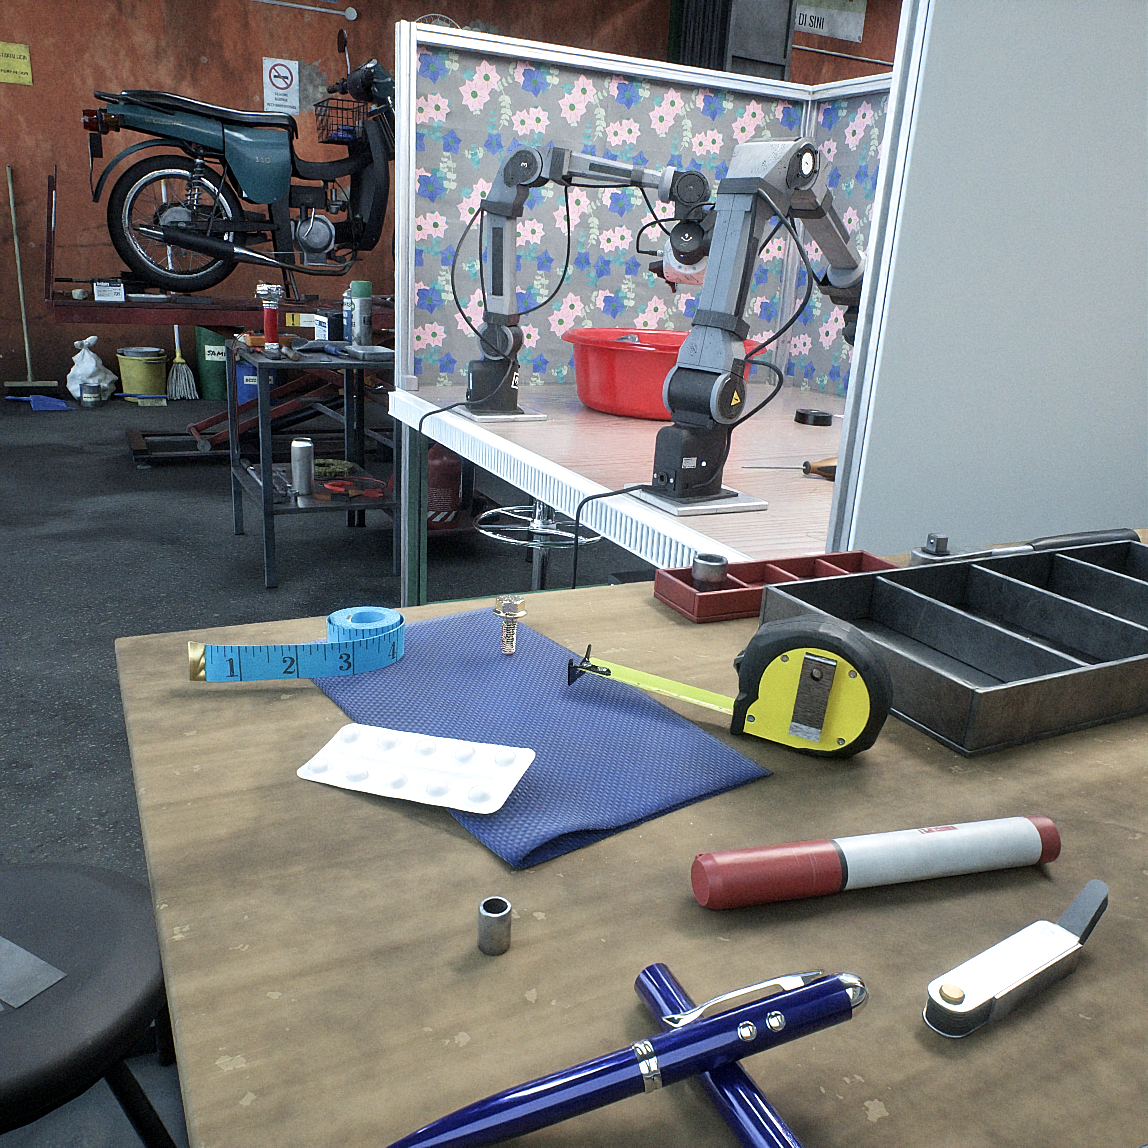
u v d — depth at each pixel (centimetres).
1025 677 49.6
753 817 37.8
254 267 628.8
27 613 264.9
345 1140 23.2
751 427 181.6
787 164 113.7
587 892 32.8
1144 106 87.9
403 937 30.1
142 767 38.7
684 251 160.4
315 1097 24.4
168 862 33.0
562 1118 23.1
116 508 367.6
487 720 43.8
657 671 50.6
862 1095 25.4
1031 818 35.6
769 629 42.3
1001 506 95.4
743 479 137.9
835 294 138.2
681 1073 23.7
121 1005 83.2
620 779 39.5
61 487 391.9
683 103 215.3
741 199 113.9
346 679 47.1
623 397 181.2
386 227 657.4
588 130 207.7
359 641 46.7
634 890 33.0
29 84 549.1
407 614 56.2
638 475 136.5
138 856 165.8
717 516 117.2
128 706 43.6
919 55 76.7
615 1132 23.9
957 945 31.3
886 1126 24.5
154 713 43.1
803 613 52.0
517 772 37.3
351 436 352.1
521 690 46.9
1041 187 85.4
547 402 196.7
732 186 114.5
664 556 111.7
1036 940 30.2
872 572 58.2
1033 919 32.8
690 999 26.7
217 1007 27.0
